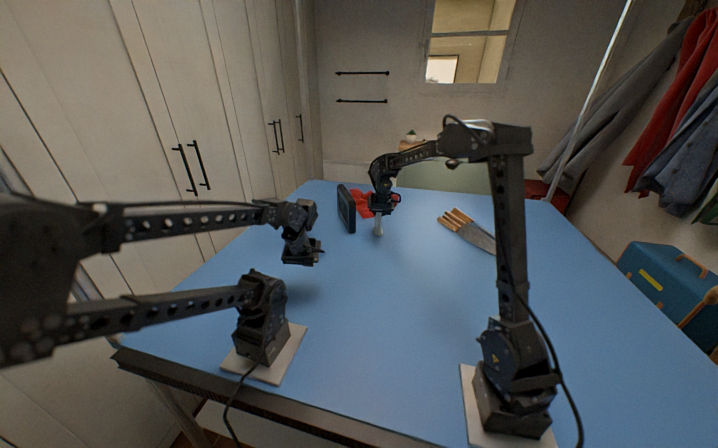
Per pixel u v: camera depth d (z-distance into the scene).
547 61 1.704
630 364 0.582
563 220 1.197
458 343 0.629
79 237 0.222
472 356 0.599
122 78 0.730
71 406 0.703
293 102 1.723
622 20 0.991
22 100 0.546
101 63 0.678
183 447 1.053
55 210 0.211
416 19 1.762
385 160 0.801
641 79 1.242
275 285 0.546
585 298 0.762
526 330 0.416
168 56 0.853
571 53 1.657
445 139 0.487
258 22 1.272
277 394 0.527
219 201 0.366
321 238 1.056
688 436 0.463
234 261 0.919
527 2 1.592
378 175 0.854
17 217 0.187
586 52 1.638
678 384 0.544
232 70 1.137
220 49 1.056
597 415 0.493
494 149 0.381
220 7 1.031
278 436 0.901
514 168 0.395
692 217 1.091
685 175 0.999
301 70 1.385
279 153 1.538
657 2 1.385
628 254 1.130
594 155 1.383
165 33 0.835
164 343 0.629
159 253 0.905
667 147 1.060
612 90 1.366
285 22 1.511
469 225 1.041
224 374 0.562
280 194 1.697
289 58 1.604
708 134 0.941
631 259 1.111
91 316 0.260
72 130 0.631
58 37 0.593
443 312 0.715
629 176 1.430
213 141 1.088
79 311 0.252
